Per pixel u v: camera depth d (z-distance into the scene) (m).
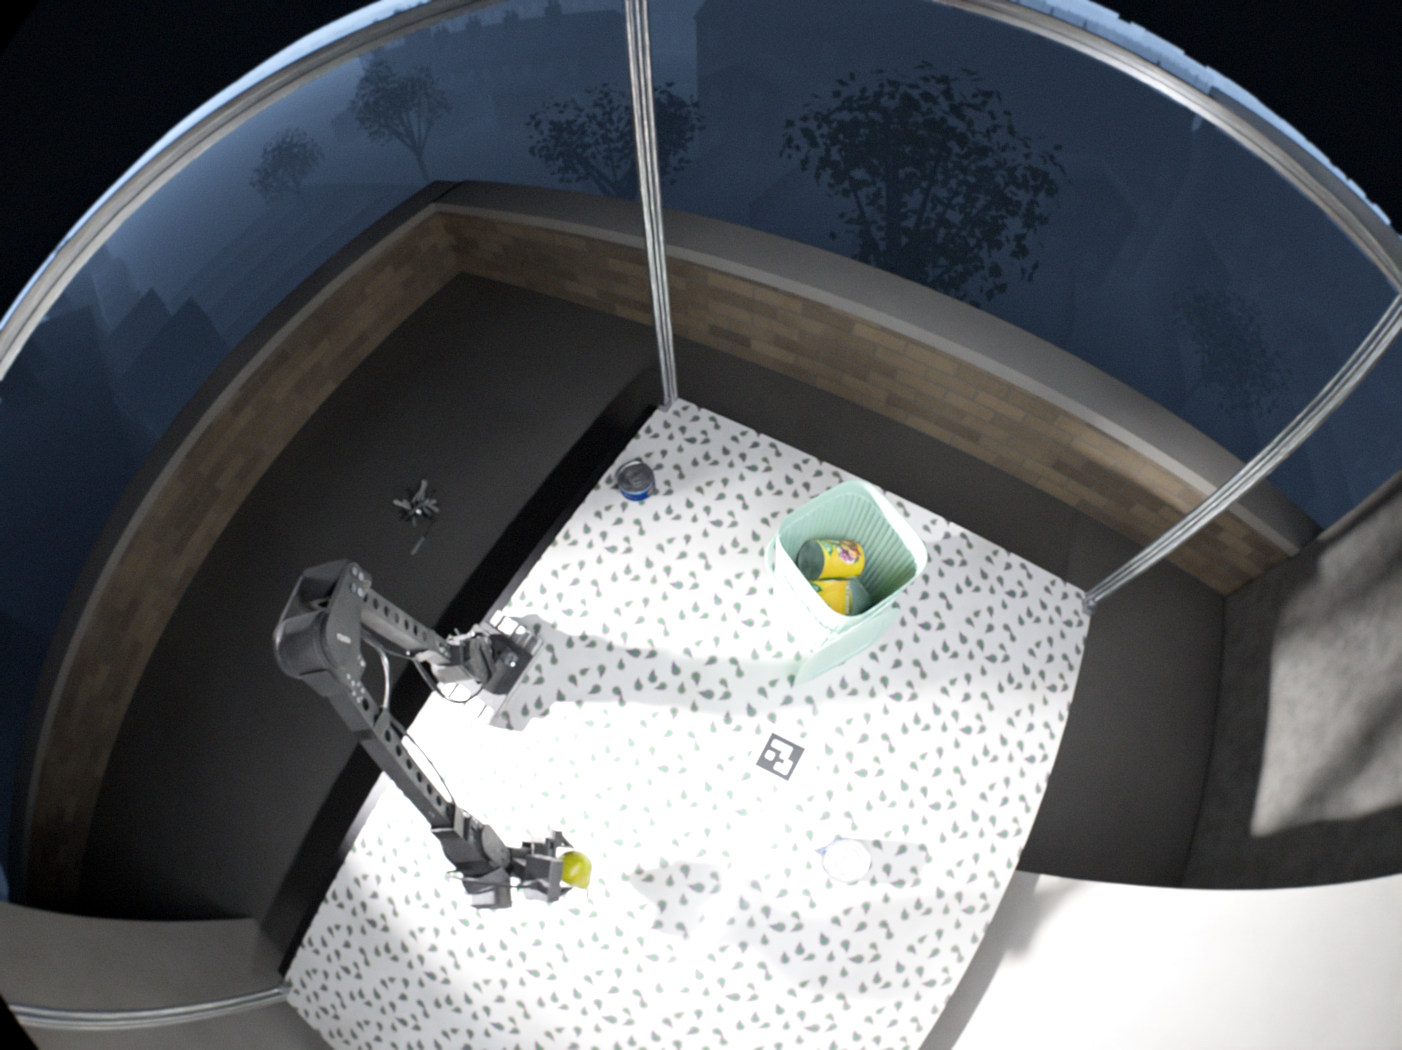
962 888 0.803
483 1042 0.617
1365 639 0.851
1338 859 0.571
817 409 2.332
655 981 0.724
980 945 0.843
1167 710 1.645
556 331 2.584
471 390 2.390
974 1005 0.700
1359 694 0.800
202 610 1.771
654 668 1.023
